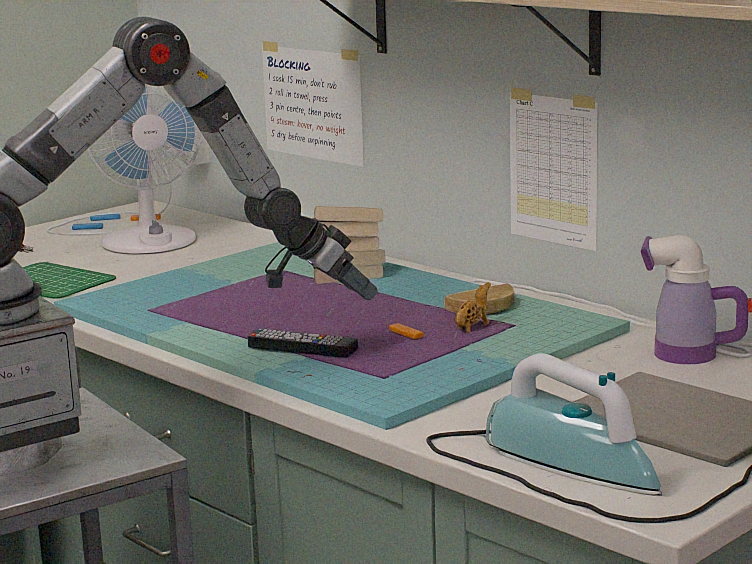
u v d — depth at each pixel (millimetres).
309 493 2354
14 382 2155
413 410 2223
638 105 2591
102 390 2743
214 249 3224
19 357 2151
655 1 2230
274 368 2409
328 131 3201
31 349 2159
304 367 2409
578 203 2738
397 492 2186
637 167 2623
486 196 2906
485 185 2901
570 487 1969
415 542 2181
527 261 2865
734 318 2544
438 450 2091
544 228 2812
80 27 3513
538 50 2728
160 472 2239
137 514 2752
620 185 2660
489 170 2885
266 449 2402
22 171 2139
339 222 2856
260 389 2371
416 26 2941
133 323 2668
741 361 2420
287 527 2418
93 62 3557
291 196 2345
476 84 2859
